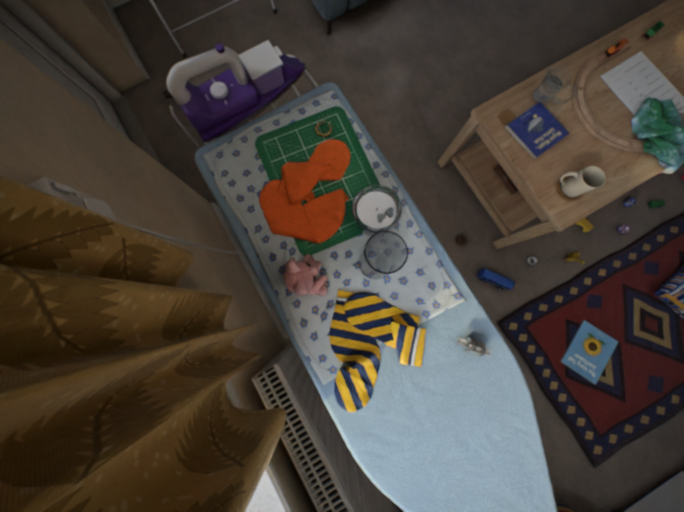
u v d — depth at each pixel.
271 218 0.617
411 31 1.712
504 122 1.136
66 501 0.227
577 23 1.716
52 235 0.304
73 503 0.232
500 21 1.720
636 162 1.107
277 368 0.696
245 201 0.627
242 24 1.724
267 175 0.634
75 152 0.572
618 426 1.356
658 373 1.396
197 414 0.433
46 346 0.228
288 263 0.478
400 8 1.738
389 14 1.731
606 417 1.365
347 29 1.716
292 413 0.687
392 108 1.633
